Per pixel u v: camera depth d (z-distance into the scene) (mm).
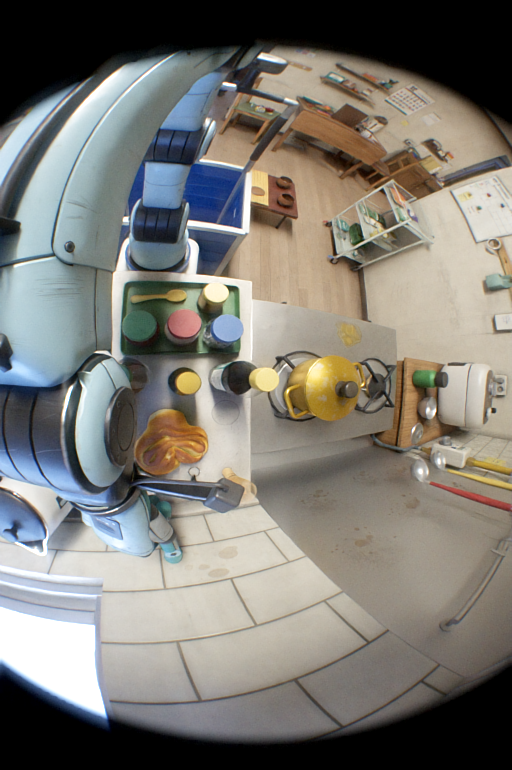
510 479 376
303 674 75
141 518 157
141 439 392
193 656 100
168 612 169
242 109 619
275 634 144
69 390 62
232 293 460
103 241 58
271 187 1052
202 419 468
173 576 243
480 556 189
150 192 258
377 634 118
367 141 847
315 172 1438
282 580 248
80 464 65
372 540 322
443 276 1020
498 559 137
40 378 52
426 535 299
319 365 455
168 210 329
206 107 78
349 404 490
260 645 126
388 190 838
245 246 1292
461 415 762
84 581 188
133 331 317
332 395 459
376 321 1623
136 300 374
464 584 148
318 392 452
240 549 325
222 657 104
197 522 402
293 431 605
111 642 90
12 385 56
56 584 163
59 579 170
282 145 1247
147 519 165
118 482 112
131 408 105
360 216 1144
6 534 128
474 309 889
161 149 154
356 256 1476
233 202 734
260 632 148
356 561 273
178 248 470
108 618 129
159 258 478
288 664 93
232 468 506
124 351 387
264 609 190
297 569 271
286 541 347
